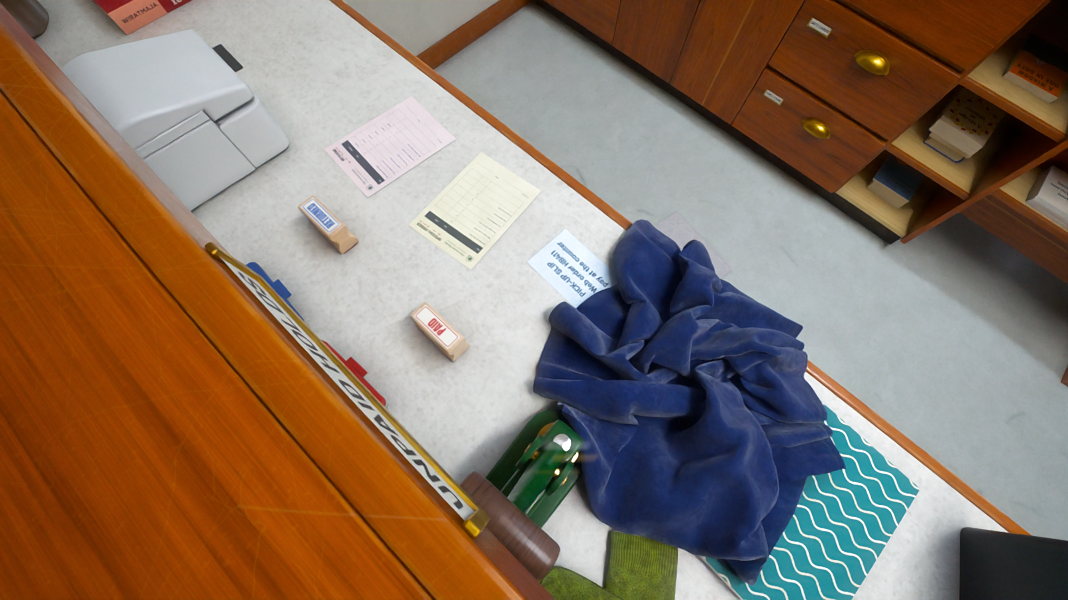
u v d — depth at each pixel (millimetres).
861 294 1553
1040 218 1197
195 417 91
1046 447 1384
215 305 100
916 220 1529
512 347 508
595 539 440
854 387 1428
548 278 541
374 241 549
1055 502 1323
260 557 83
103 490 85
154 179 130
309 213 508
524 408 484
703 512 410
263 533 84
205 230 130
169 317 99
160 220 107
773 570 425
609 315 514
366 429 93
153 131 456
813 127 1432
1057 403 1438
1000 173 1218
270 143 563
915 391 1432
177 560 82
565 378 487
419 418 475
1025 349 1504
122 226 106
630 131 1772
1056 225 1190
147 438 89
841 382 1433
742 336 478
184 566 82
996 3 957
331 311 514
